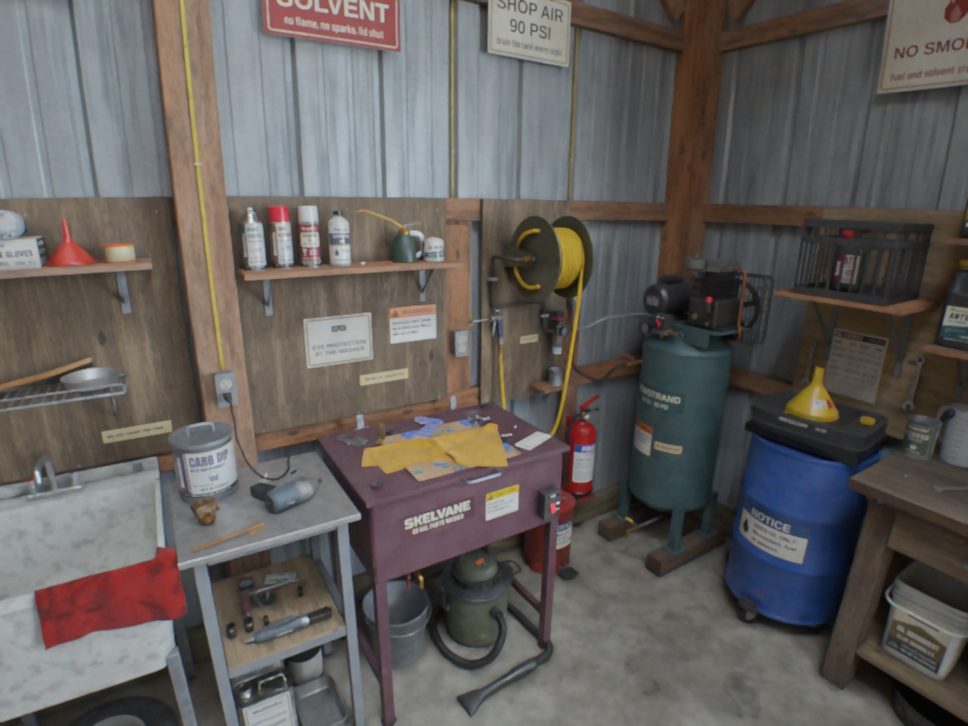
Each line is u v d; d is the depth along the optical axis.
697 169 2.713
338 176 1.874
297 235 1.802
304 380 1.943
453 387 2.311
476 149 2.129
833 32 2.101
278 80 1.695
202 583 1.351
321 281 1.885
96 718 1.646
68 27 1.396
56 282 1.479
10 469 1.526
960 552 1.522
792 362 2.476
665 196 2.743
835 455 1.901
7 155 1.385
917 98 1.897
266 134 1.719
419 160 2.014
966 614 1.593
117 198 1.507
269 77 1.679
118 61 1.463
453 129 2.061
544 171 2.321
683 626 2.237
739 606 2.349
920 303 1.865
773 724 1.782
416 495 1.599
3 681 1.169
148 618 1.287
